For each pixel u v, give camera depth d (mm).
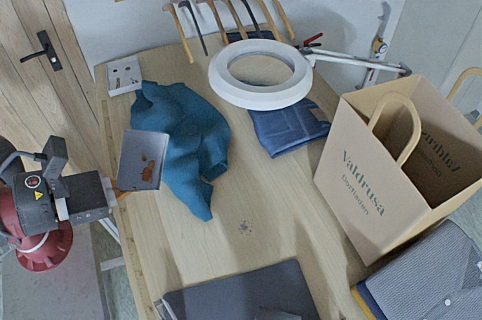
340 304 703
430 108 716
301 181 917
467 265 615
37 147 1492
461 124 637
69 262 810
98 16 1136
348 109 637
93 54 1257
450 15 1462
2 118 1263
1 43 1016
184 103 1050
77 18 1100
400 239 595
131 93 1145
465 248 641
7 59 1077
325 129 975
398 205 570
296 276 743
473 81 1855
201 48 1320
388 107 777
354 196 722
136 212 849
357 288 659
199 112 1024
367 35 1861
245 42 603
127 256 770
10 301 723
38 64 1166
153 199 875
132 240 797
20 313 706
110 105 1106
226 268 760
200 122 1023
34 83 1222
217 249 790
